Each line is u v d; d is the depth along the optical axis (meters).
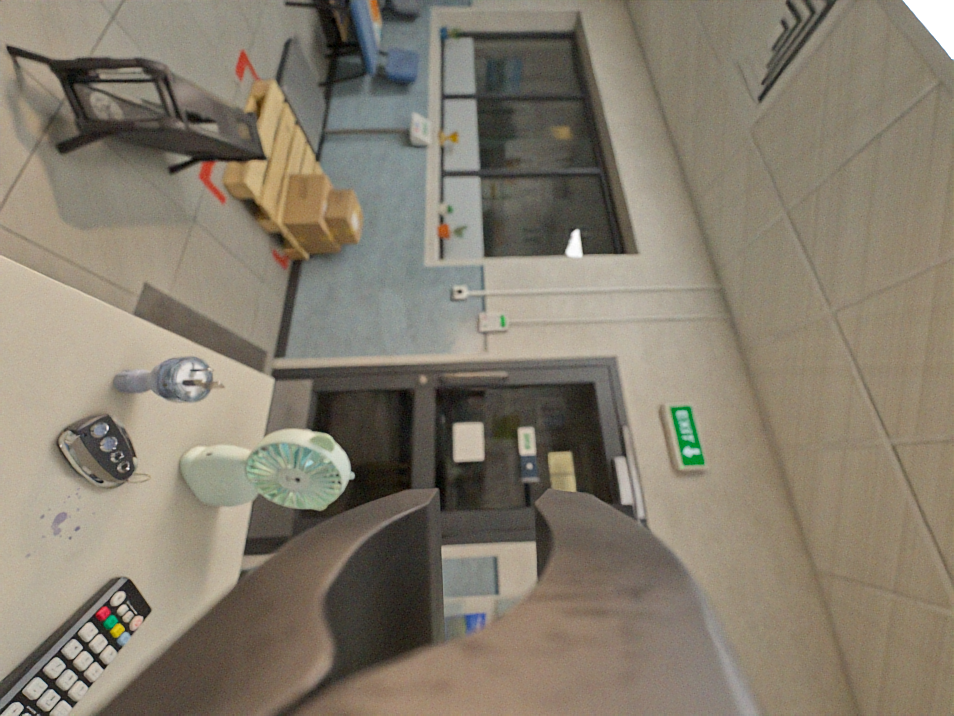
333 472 0.329
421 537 0.087
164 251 1.216
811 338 1.516
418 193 2.280
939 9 1.057
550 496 0.097
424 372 1.849
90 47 0.994
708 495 1.643
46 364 0.219
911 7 1.123
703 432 1.749
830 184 1.413
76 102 0.868
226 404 0.376
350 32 2.898
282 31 2.050
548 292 2.015
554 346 1.905
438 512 0.112
